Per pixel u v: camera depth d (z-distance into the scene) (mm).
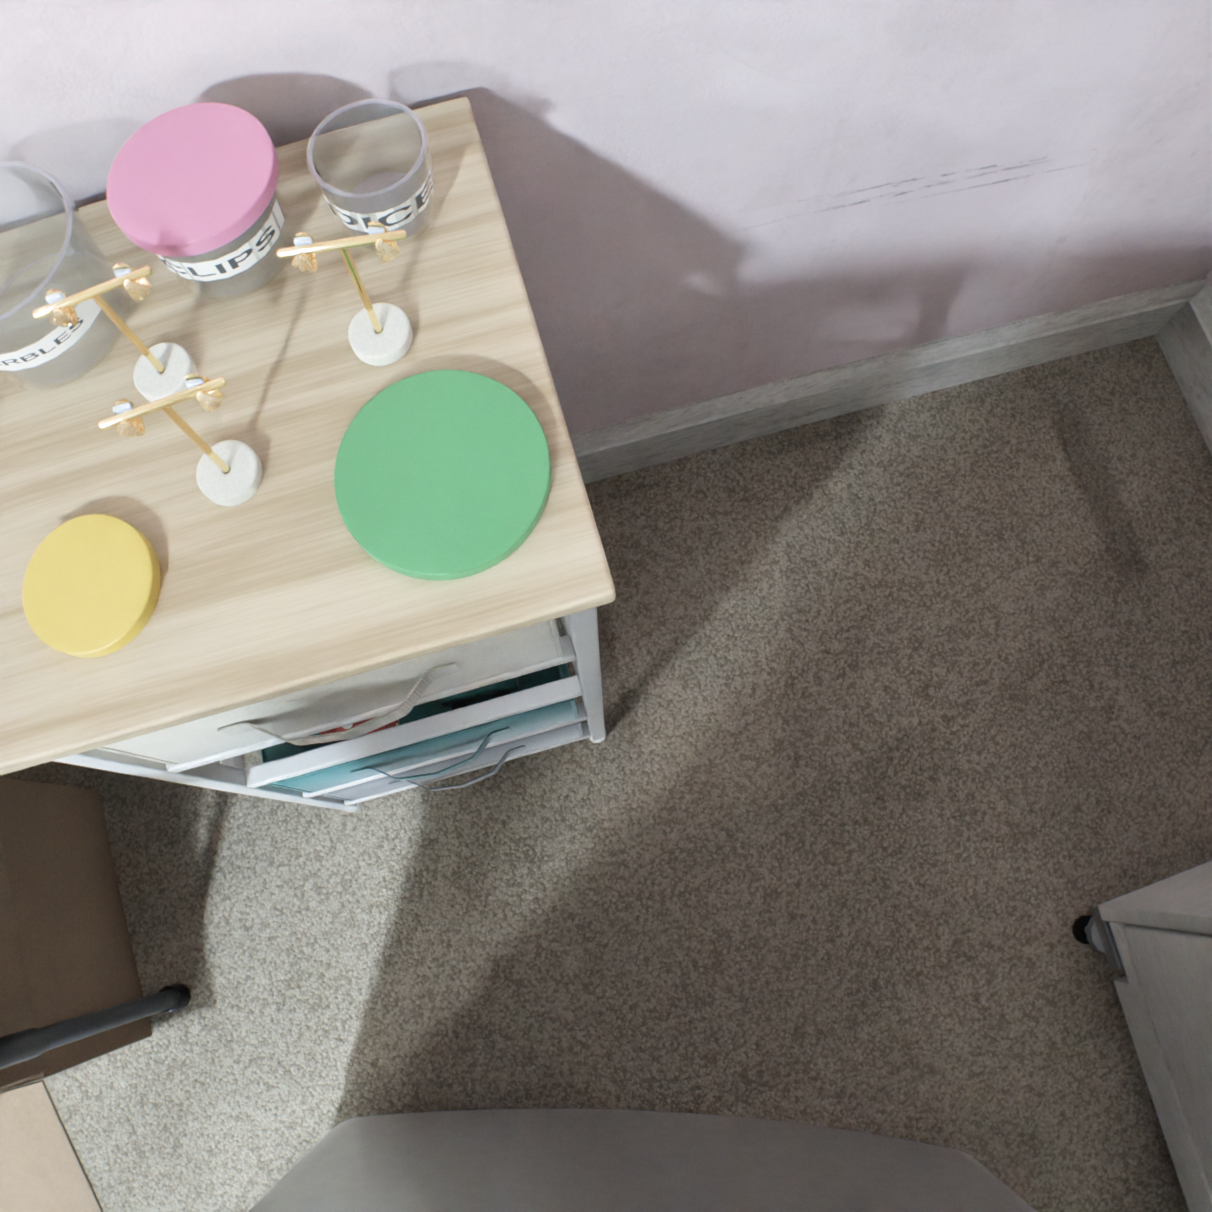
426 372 489
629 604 1178
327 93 536
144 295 428
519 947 1078
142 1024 1039
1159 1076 939
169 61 480
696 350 988
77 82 473
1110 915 967
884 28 605
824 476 1217
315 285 514
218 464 466
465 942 1080
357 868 1103
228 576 473
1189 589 1174
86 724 455
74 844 1028
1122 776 1116
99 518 471
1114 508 1203
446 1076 1042
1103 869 1088
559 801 1120
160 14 452
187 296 515
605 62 576
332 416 494
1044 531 1196
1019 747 1127
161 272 519
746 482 1216
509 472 474
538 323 853
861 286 950
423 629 465
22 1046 739
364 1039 1053
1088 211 916
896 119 704
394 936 1083
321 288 514
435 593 469
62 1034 803
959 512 1203
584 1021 1057
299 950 1079
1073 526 1197
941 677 1150
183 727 525
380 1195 733
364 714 626
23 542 479
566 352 917
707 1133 918
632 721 1142
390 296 512
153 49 470
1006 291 1047
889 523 1200
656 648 1164
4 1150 828
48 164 517
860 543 1194
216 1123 1029
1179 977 855
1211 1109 845
